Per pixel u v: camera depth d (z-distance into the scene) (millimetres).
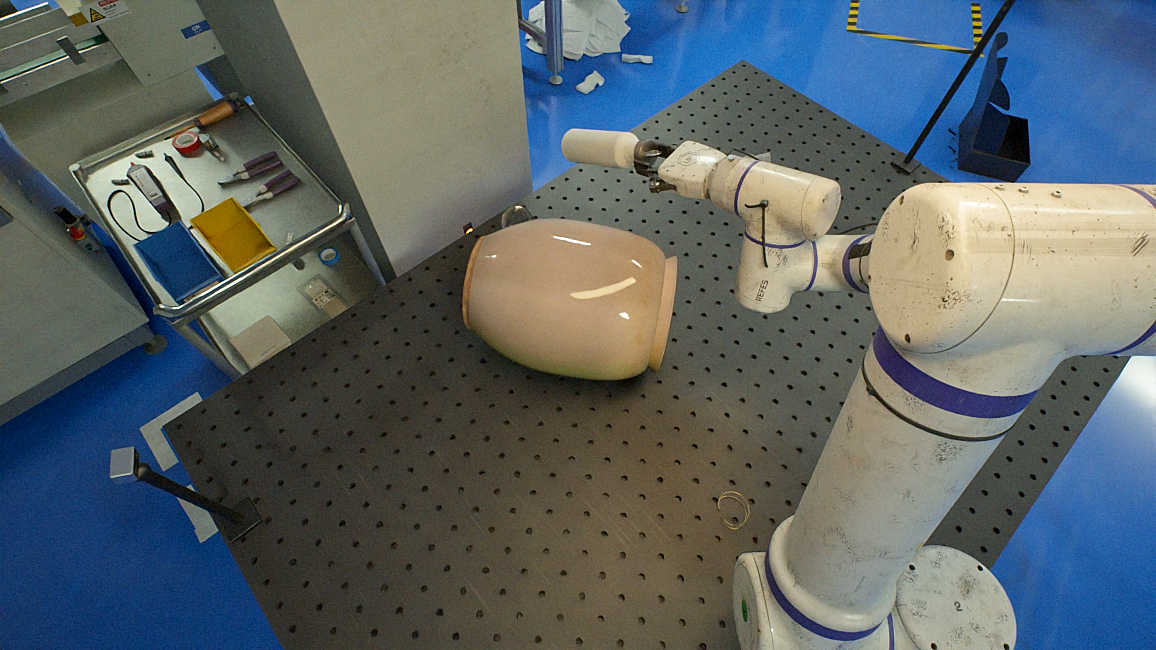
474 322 1127
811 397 1255
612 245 1077
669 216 1531
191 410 1227
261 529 1099
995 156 2548
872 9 3364
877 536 599
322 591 1043
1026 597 1706
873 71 3050
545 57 3091
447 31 1228
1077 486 1883
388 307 1370
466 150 1494
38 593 1689
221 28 1427
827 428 1217
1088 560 1762
